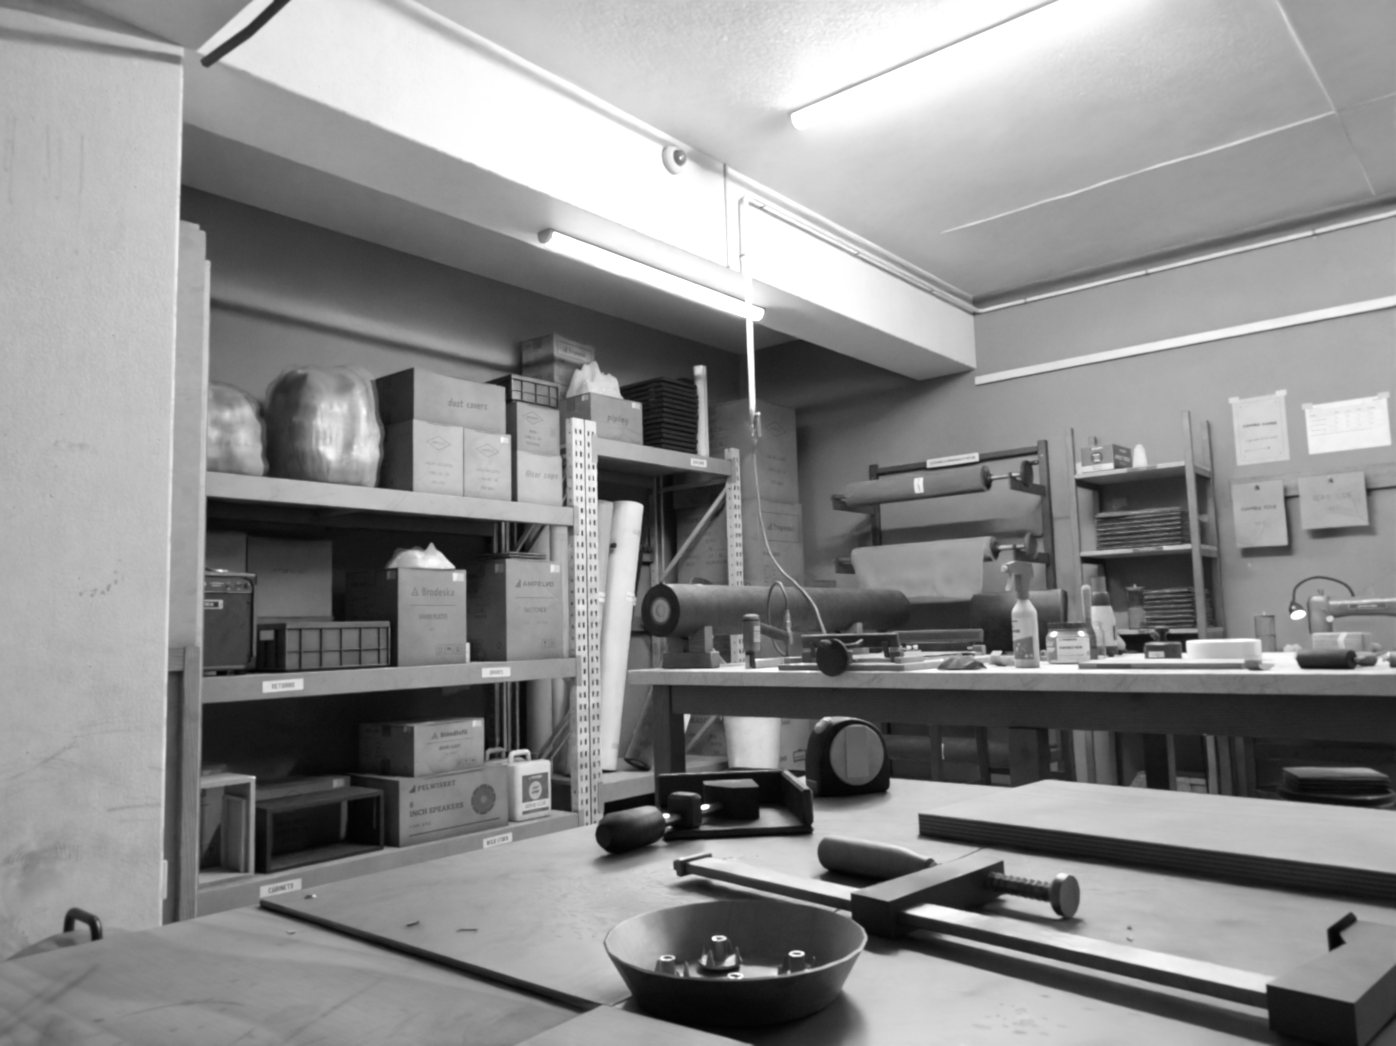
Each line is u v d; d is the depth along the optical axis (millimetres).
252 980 461
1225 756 4023
